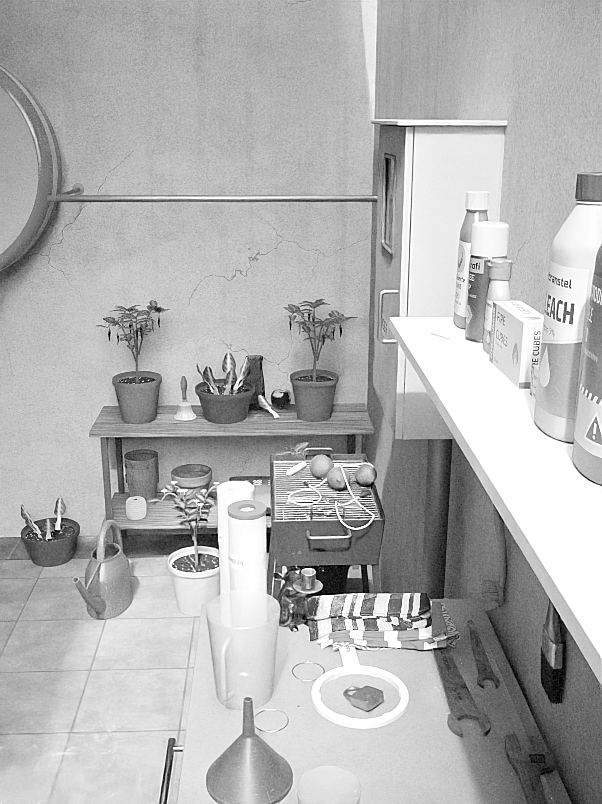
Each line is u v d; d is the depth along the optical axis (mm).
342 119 3261
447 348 1257
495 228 1236
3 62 3156
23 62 3159
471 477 1770
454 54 1887
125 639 2976
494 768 1222
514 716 1328
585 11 1119
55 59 3160
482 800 1165
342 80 3221
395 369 1642
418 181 1516
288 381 3547
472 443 892
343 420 3374
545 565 651
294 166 3303
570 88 1177
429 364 1175
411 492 2509
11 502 3651
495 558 1590
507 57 1478
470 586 1789
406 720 1319
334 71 3211
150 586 3311
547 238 1279
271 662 1458
